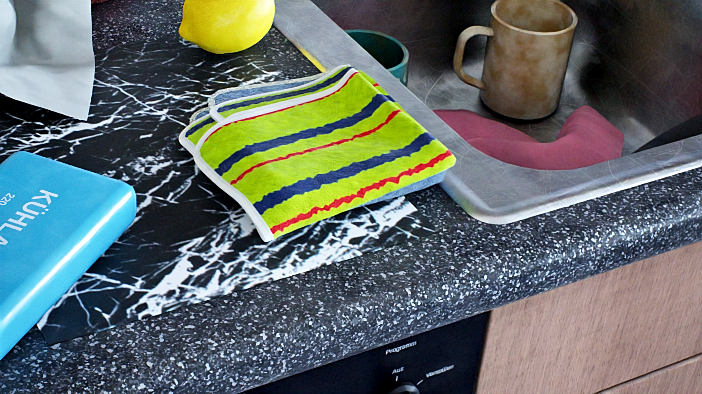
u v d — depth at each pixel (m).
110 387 0.697
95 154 0.867
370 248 0.808
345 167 0.826
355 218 0.832
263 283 0.773
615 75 1.272
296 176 0.815
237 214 0.826
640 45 1.234
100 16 1.023
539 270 0.824
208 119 0.889
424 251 0.811
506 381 0.906
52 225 0.751
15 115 0.897
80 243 0.746
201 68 0.969
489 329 0.864
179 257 0.786
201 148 0.855
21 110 0.903
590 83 1.304
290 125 0.868
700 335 1.005
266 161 0.830
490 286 0.807
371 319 0.768
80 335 0.723
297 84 0.945
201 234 0.806
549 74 1.245
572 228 0.844
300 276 0.782
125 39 0.997
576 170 0.897
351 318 0.762
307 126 0.869
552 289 0.847
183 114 0.915
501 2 1.267
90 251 0.756
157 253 0.787
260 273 0.780
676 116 1.211
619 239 0.851
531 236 0.833
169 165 0.863
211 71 0.966
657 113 1.232
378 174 0.825
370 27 1.253
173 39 1.001
